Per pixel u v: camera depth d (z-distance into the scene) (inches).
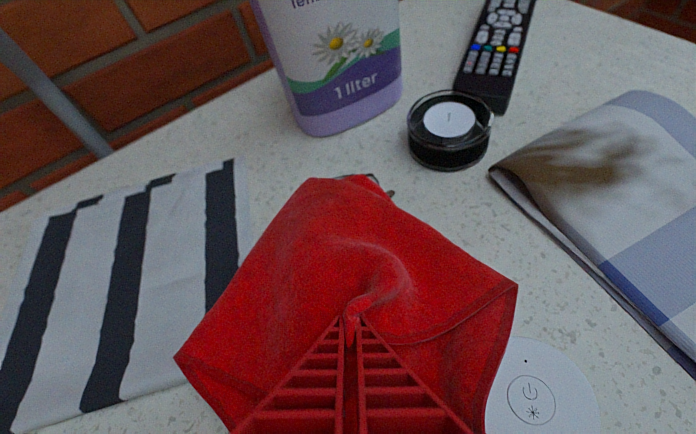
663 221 8.49
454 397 6.75
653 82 11.42
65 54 13.26
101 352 9.02
